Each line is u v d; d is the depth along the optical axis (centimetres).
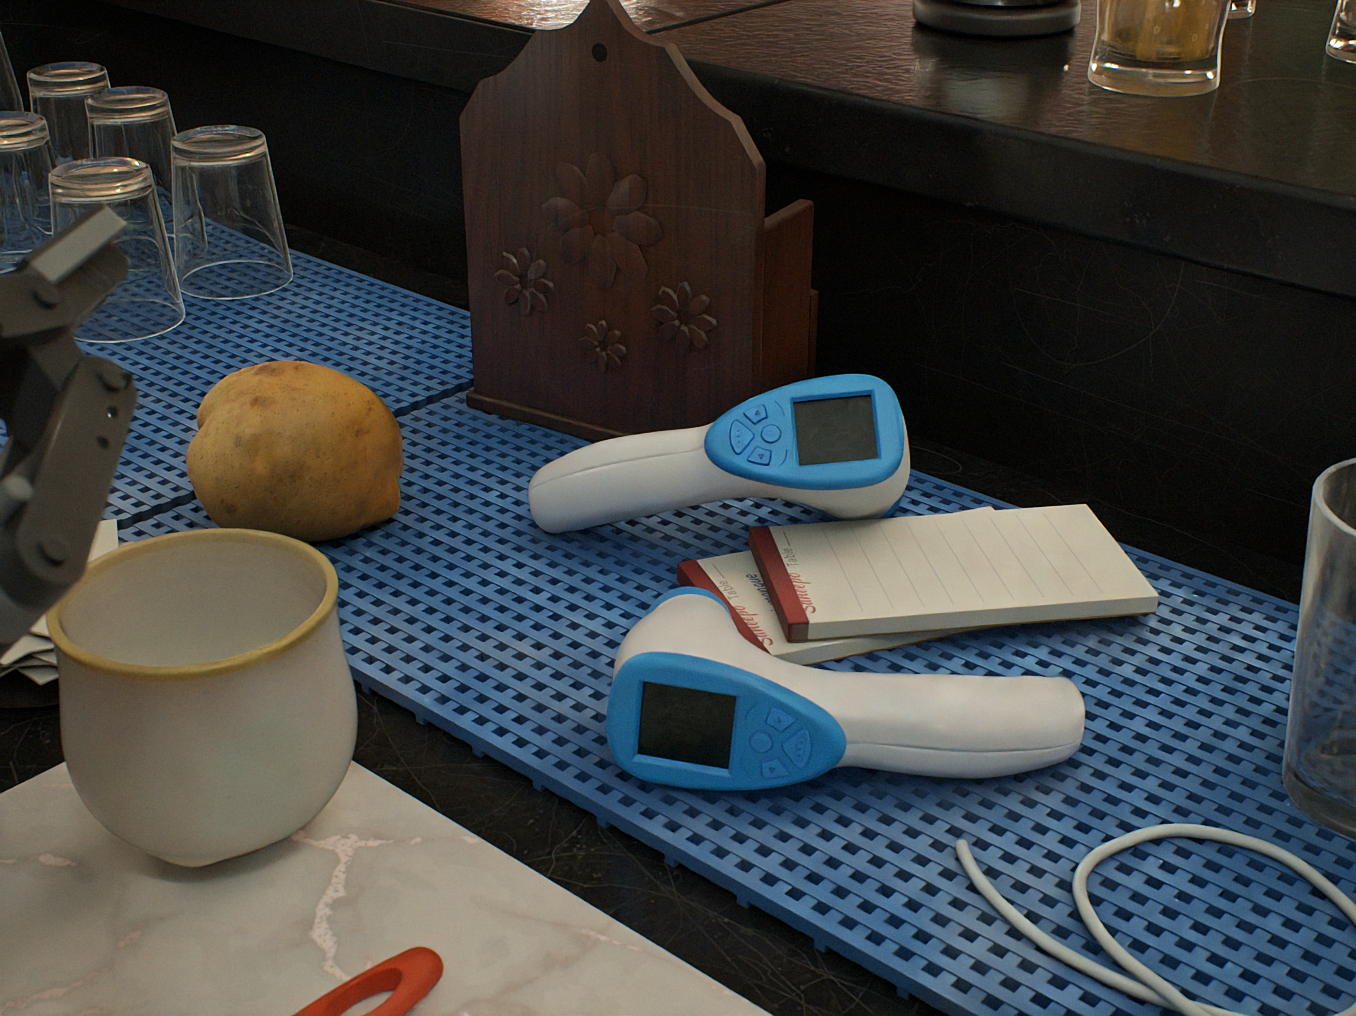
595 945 50.7
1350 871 53.0
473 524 72.6
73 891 52.8
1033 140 71.1
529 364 80.3
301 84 105.1
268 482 67.2
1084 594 64.5
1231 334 70.4
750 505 74.4
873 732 55.0
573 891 53.3
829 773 57.8
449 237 100.9
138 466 77.4
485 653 63.7
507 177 76.6
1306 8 93.0
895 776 57.2
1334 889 51.6
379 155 102.5
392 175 102.4
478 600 67.3
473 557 70.2
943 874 53.2
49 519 27.5
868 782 56.8
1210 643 64.5
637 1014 48.3
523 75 73.9
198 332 91.7
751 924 52.0
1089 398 75.9
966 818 55.7
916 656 63.7
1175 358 72.4
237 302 95.6
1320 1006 48.0
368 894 52.7
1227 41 85.9
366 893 52.7
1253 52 83.8
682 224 72.7
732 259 72.1
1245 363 70.4
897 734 55.0
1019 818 55.5
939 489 76.2
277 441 67.0
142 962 50.0
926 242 78.7
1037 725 55.5
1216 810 56.0
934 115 74.0
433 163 99.5
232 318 93.3
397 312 94.4
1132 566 66.4
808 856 53.4
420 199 101.4
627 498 68.1
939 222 77.9
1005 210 73.1
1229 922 51.0
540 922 51.6
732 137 69.8
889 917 51.1
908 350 81.6
